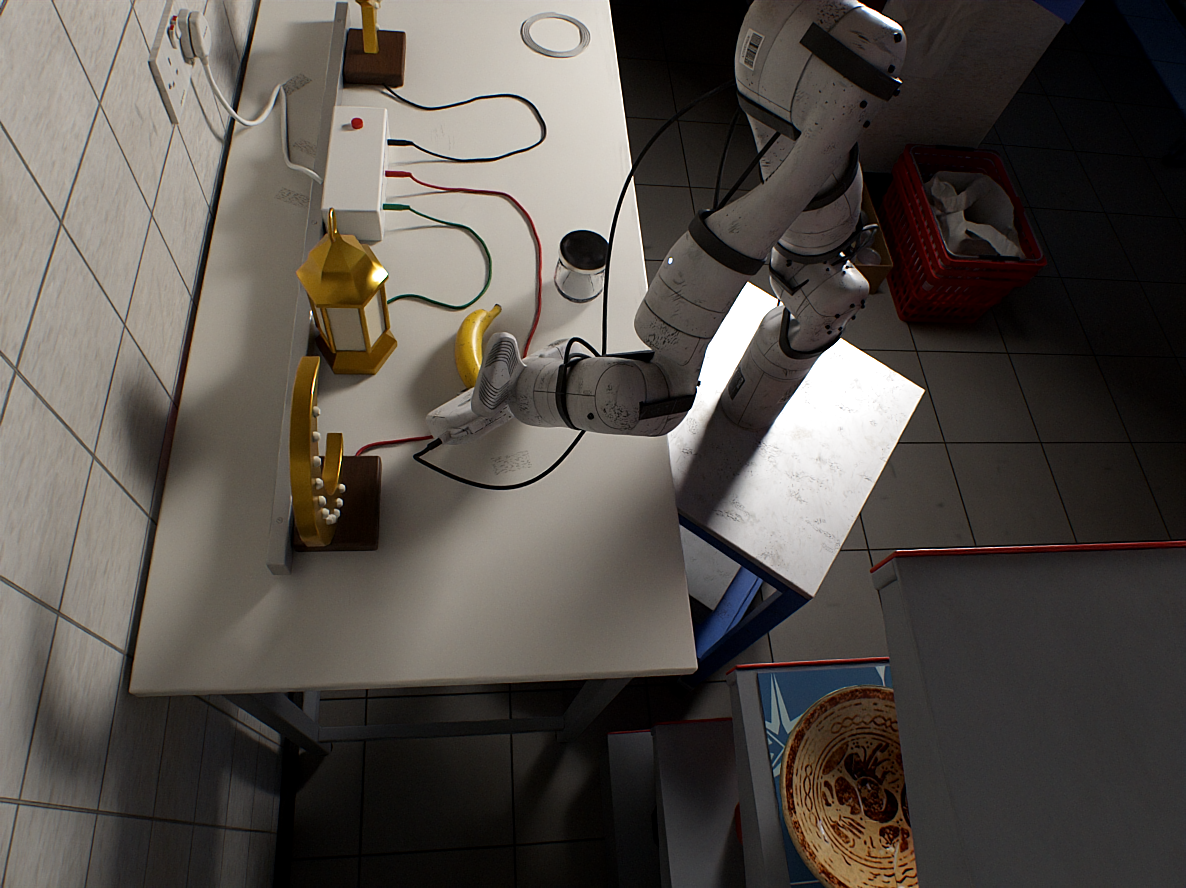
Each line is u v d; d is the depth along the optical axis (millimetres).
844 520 1149
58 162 662
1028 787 458
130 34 801
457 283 1066
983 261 2072
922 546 1998
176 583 835
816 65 533
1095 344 2404
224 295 1008
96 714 731
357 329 913
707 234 620
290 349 985
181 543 855
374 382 979
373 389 974
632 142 2531
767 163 691
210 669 800
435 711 1661
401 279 1056
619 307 1084
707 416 1200
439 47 1281
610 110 1265
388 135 1145
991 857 437
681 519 1148
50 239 651
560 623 872
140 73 830
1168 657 509
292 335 994
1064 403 2279
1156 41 3278
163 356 906
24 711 608
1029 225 2156
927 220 2144
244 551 861
